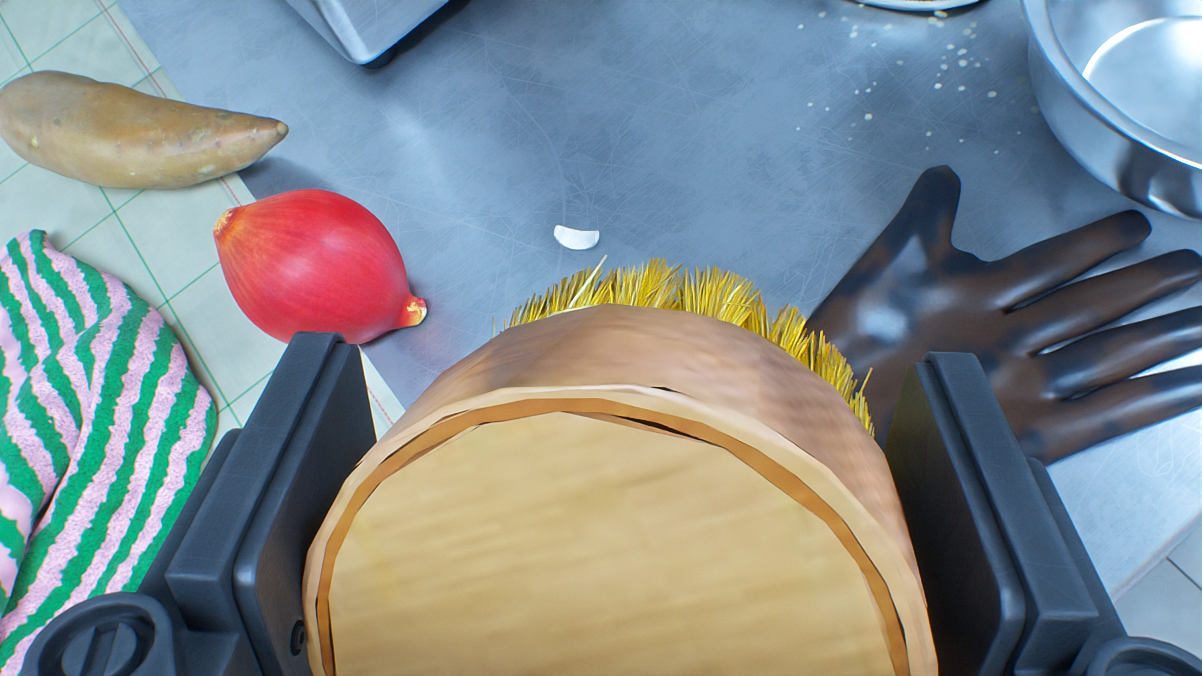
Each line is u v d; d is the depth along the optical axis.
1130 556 0.326
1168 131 0.386
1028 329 0.359
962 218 0.391
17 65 0.556
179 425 0.408
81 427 0.400
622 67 0.460
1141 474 0.336
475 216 0.442
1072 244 0.366
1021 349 0.358
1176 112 0.388
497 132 0.460
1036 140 0.399
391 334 0.425
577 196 0.435
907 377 0.108
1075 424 0.336
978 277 0.374
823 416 0.088
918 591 0.080
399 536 0.089
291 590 0.091
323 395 0.101
